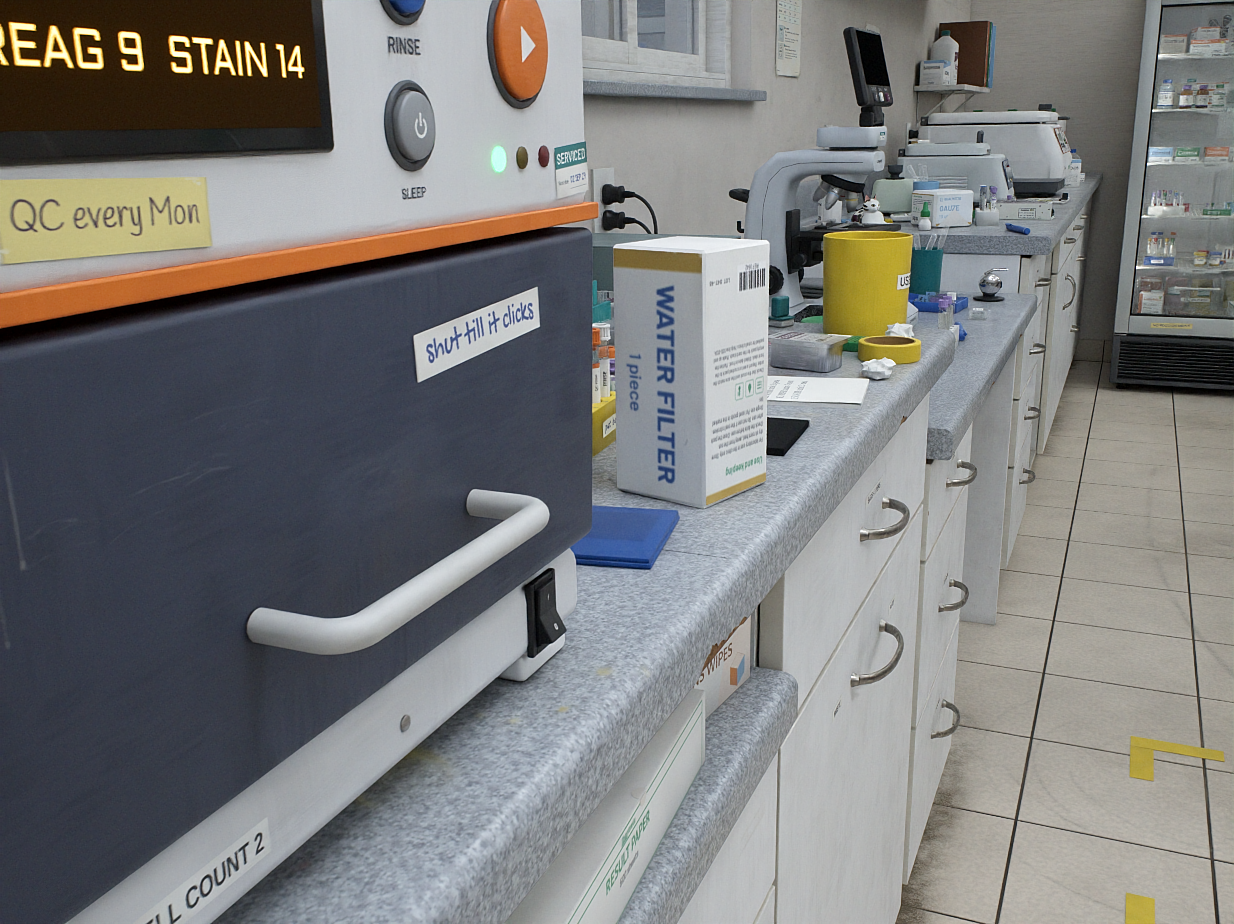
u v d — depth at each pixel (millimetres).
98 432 272
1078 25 5398
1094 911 1767
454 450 421
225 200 301
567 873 555
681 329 734
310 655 357
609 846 575
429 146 378
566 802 463
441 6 384
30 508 257
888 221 2903
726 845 774
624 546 675
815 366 1166
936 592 1645
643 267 742
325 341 345
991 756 2202
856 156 2044
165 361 288
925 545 1512
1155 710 2360
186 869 329
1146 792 2075
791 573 867
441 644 452
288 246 328
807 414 1000
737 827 795
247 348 315
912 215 2883
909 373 1158
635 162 2067
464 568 367
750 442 784
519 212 449
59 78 249
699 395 738
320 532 354
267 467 328
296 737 356
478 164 414
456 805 431
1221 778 2114
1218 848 1912
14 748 261
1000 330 2130
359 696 385
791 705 850
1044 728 2300
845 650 1083
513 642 501
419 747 472
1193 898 1791
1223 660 2572
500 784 445
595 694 514
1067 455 4155
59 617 268
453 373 414
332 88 337
